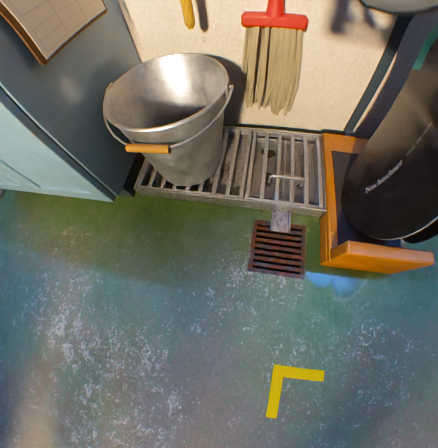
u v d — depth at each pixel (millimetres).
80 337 467
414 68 253
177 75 456
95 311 491
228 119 671
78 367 437
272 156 616
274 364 410
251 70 436
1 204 680
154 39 446
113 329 470
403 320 407
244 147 640
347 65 419
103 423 379
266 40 373
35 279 540
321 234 499
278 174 544
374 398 349
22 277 546
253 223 544
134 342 455
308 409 364
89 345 458
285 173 577
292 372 400
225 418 375
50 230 601
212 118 362
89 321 482
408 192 294
